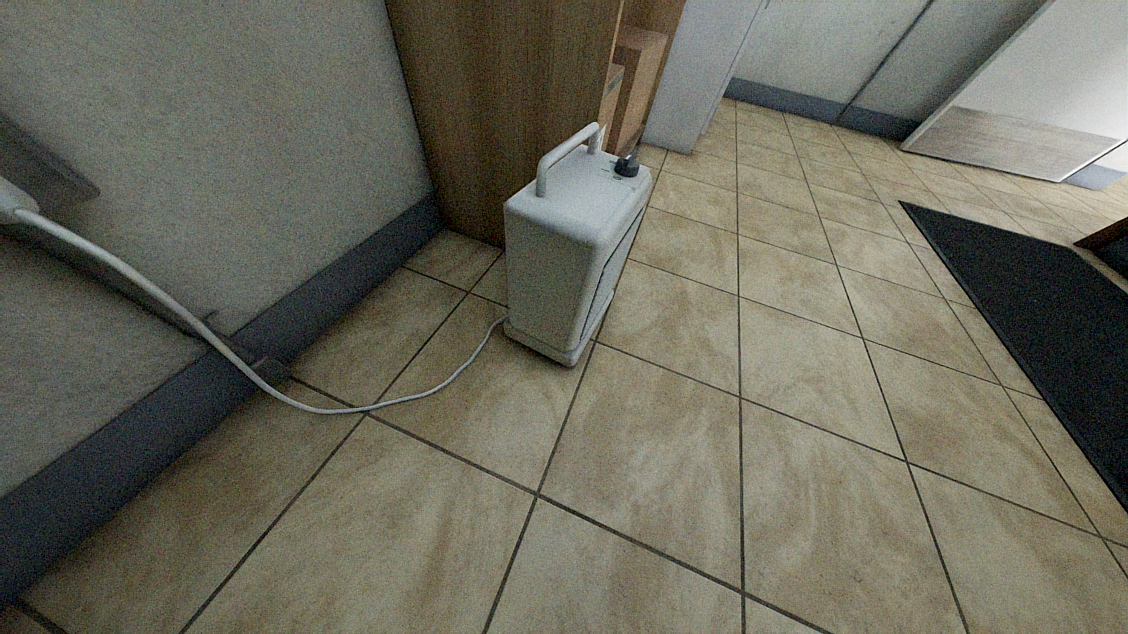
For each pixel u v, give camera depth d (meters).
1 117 0.193
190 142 0.293
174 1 0.255
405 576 0.339
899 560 0.408
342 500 0.375
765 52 1.650
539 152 0.491
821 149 1.452
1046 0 1.246
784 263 0.814
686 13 0.917
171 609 0.303
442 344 0.530
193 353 0.358
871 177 1.299
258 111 0.332
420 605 0.326
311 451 0.404
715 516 0.414
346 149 0.439
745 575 0.377
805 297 0.734
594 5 0.335
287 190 0.387
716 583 0.369
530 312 0.440
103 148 0.249
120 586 0.308
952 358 0.664
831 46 1.549
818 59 1.598
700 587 0.364
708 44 0.950
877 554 0.409
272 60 0.327
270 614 0.309
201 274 0.338
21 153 0.199
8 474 0.265
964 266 0.911
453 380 0.491
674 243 0.809
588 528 0.388
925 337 0.697
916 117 1.624
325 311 0.503
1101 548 0.450
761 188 1.093
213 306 0.359
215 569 0.324
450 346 0.529
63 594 0.300
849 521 0.431
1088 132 1.391
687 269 0.746
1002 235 1.082
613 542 0.382
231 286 0.369
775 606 0.362
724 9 0.883
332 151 0.422
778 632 0.348
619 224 0.324
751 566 0.384
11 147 0.195
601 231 0.295
